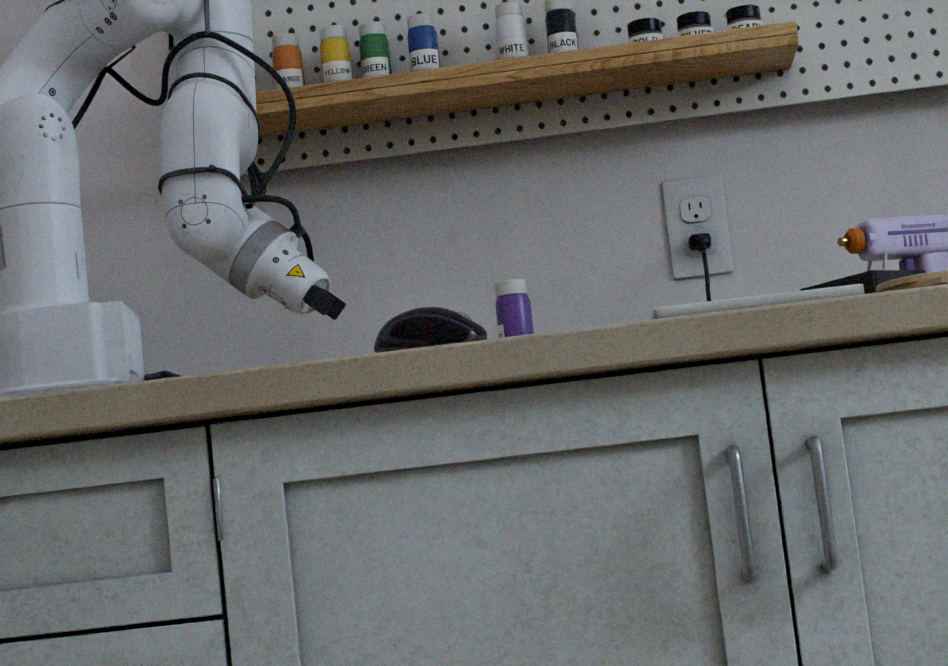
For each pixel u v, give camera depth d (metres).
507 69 1.988
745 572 1.407
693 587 1.447
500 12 2.040
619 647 1.446
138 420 1.470
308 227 2.129
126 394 1.473
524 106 2.087
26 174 1.644
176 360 2.123
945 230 1.847
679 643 1.443
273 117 2.025
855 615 1.427
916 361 1.447
